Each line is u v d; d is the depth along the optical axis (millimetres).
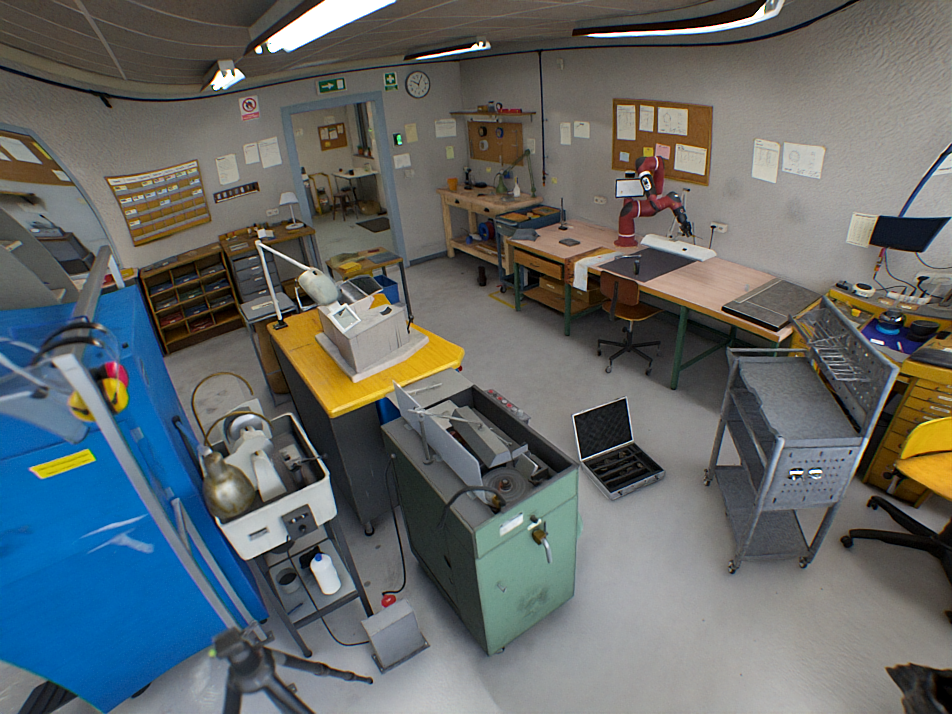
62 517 1492
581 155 4733
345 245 7498
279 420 2022
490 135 5747
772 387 2181
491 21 2798
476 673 2012
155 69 3189
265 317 3519
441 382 2333
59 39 2850
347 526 2770
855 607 2053
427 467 1842
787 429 1926
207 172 4630
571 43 4251
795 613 2051
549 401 3655
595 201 4747
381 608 2315
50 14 2333
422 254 6516
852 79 2664
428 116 5808
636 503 2764
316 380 2418
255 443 1669
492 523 1613
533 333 4601
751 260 3671
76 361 1034
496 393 2333
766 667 1866
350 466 2430
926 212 2606
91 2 1925
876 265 2792
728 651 1953
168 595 1839
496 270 6105
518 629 2024
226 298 5087
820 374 2785
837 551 2299
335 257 3975
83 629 1707
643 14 2485
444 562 2006
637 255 3957
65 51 3201
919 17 2520
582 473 2996
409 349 2553
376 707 1882
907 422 2354
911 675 1644
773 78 2941
